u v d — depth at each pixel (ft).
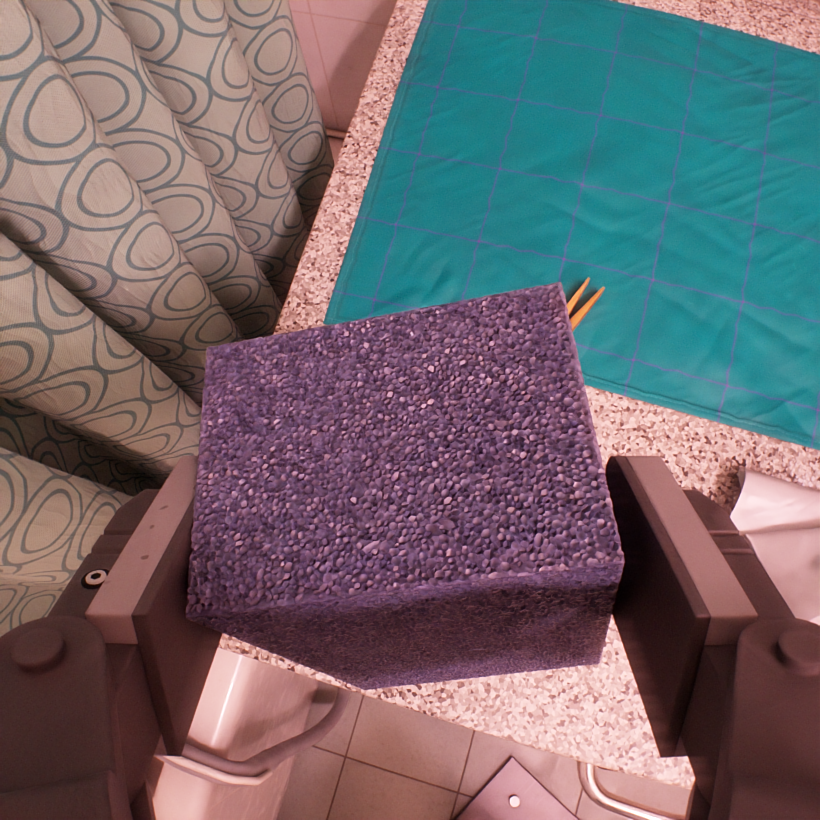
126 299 1.511
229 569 0.273
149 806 0.237
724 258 1.490
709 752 0.233
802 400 1.392
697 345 1.438
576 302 1.455
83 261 1.347
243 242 1.856
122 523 0.311
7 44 0.894
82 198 1.206
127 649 0.242
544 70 1.654
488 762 3.908
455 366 0.294
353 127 1.644
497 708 1.268
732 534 0.303
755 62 1.634
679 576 0.256
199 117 1.572
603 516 0.253
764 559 1.221
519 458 0.270
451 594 0.267
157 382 1.522
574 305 1.447
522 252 1.523
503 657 0.413
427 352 0.301
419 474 0.275
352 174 1.608
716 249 1.497
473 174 1.586
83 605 0.262
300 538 0.272
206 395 0.314
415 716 4.002
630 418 1.406
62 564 1.379
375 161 1.611
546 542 0.252
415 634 0.330
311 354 0.313
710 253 1.495
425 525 0.264
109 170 1.200
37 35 0.926
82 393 1.341
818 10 1.682
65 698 0.201
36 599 1.734
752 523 1.289
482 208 1.559
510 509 0.261
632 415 1.407
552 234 1.531
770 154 1.557
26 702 0.198
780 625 0.226
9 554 1.189
